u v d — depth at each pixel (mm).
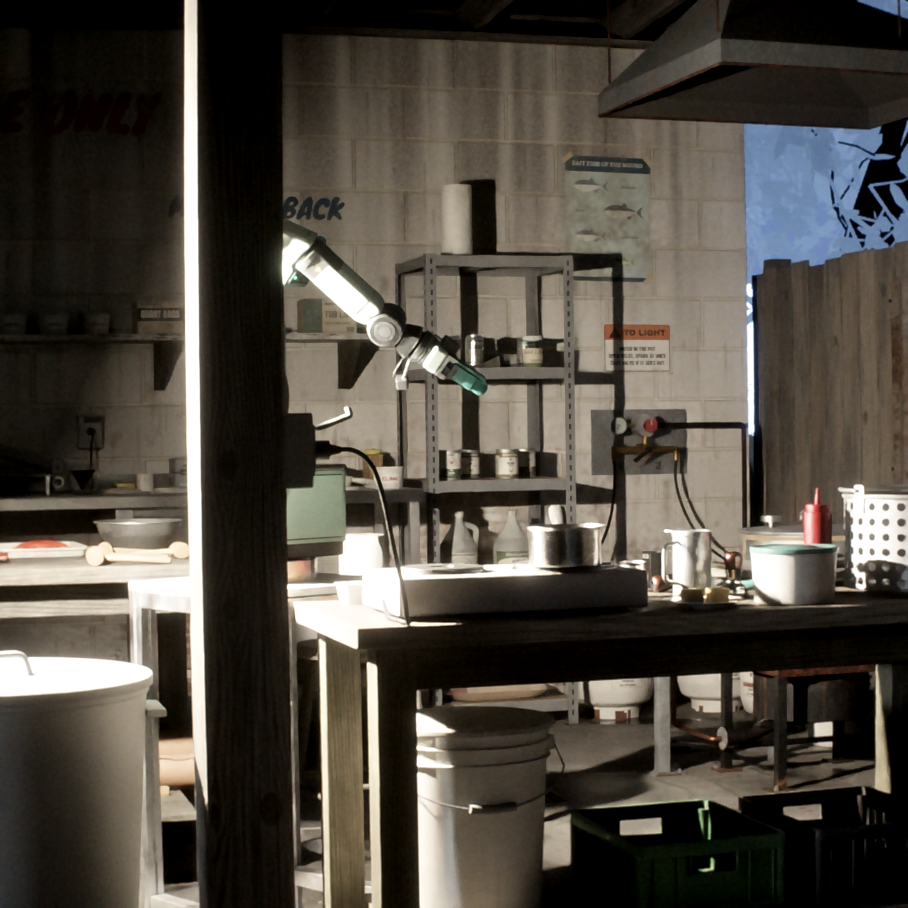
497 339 7663
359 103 7492
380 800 3338
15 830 3151
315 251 3843
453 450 7233
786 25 5613
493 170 7648
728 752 6256
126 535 5073
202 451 3135
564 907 3684
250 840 3164
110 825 3264
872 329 7108
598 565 3537
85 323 7028
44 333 6989
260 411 3159
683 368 7887
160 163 7282
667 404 7867
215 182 3132
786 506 7841
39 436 7172
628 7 7770
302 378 7449
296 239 3832
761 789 5920
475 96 7623
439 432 7603
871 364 7123
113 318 7243
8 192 7124
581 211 7752
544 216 7710
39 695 3141
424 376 7164
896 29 5736
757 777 6126
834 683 5954
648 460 7836
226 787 3152
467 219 7319
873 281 7089
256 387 3156
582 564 3471
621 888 3631
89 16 7686
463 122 7611
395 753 3345
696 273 7895
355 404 7509
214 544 3141
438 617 3462
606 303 7793
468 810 3494
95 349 7229
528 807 3544
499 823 3507
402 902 3352
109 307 7238
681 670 3516
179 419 7318
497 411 7667
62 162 7179
